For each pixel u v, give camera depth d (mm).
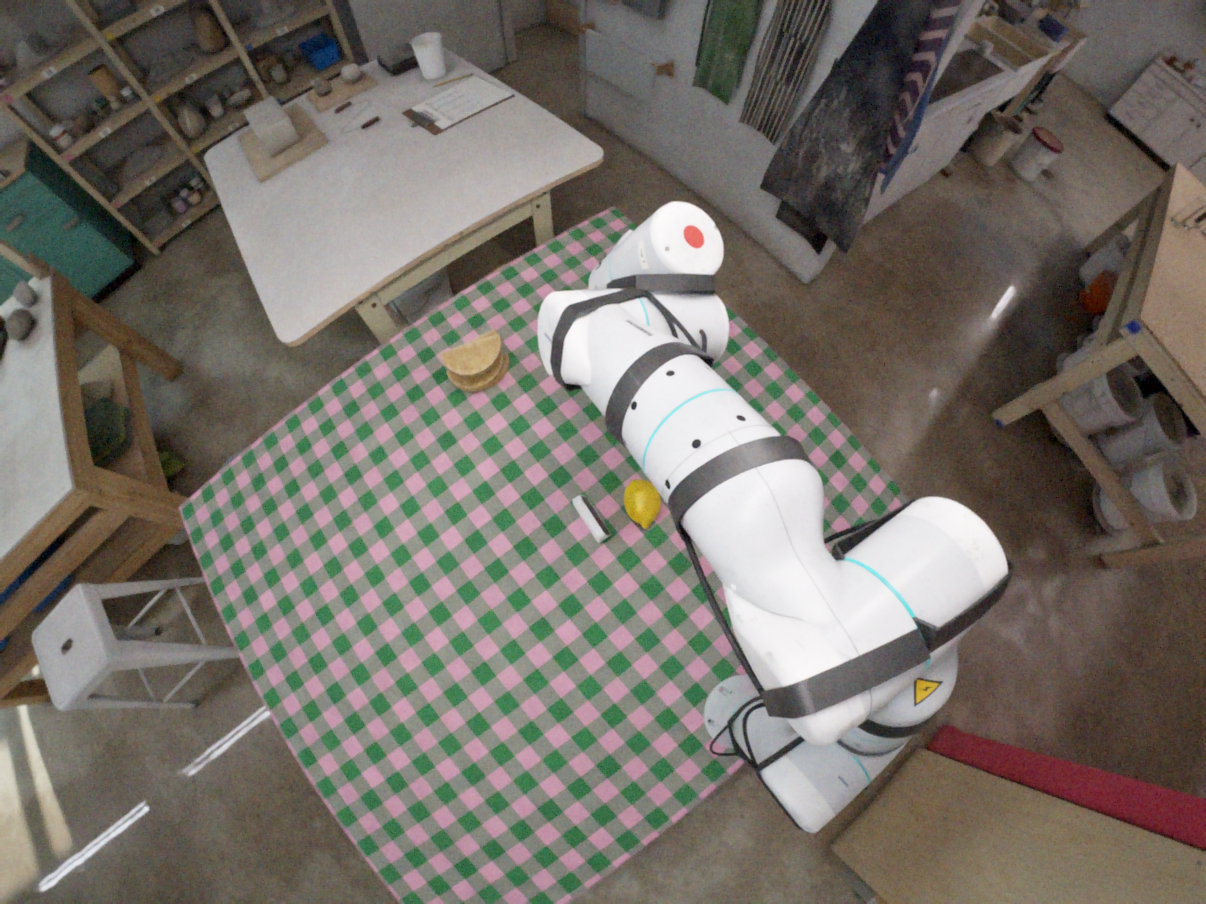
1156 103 3066
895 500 1014
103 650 885
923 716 291
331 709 803
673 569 945
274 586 879
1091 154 3185
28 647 1047
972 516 257
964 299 2212
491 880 706
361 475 977
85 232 1637
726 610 920
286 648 837
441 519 956
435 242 1049
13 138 1295
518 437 1025
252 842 1199
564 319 439
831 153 1399
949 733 1406
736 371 1106
